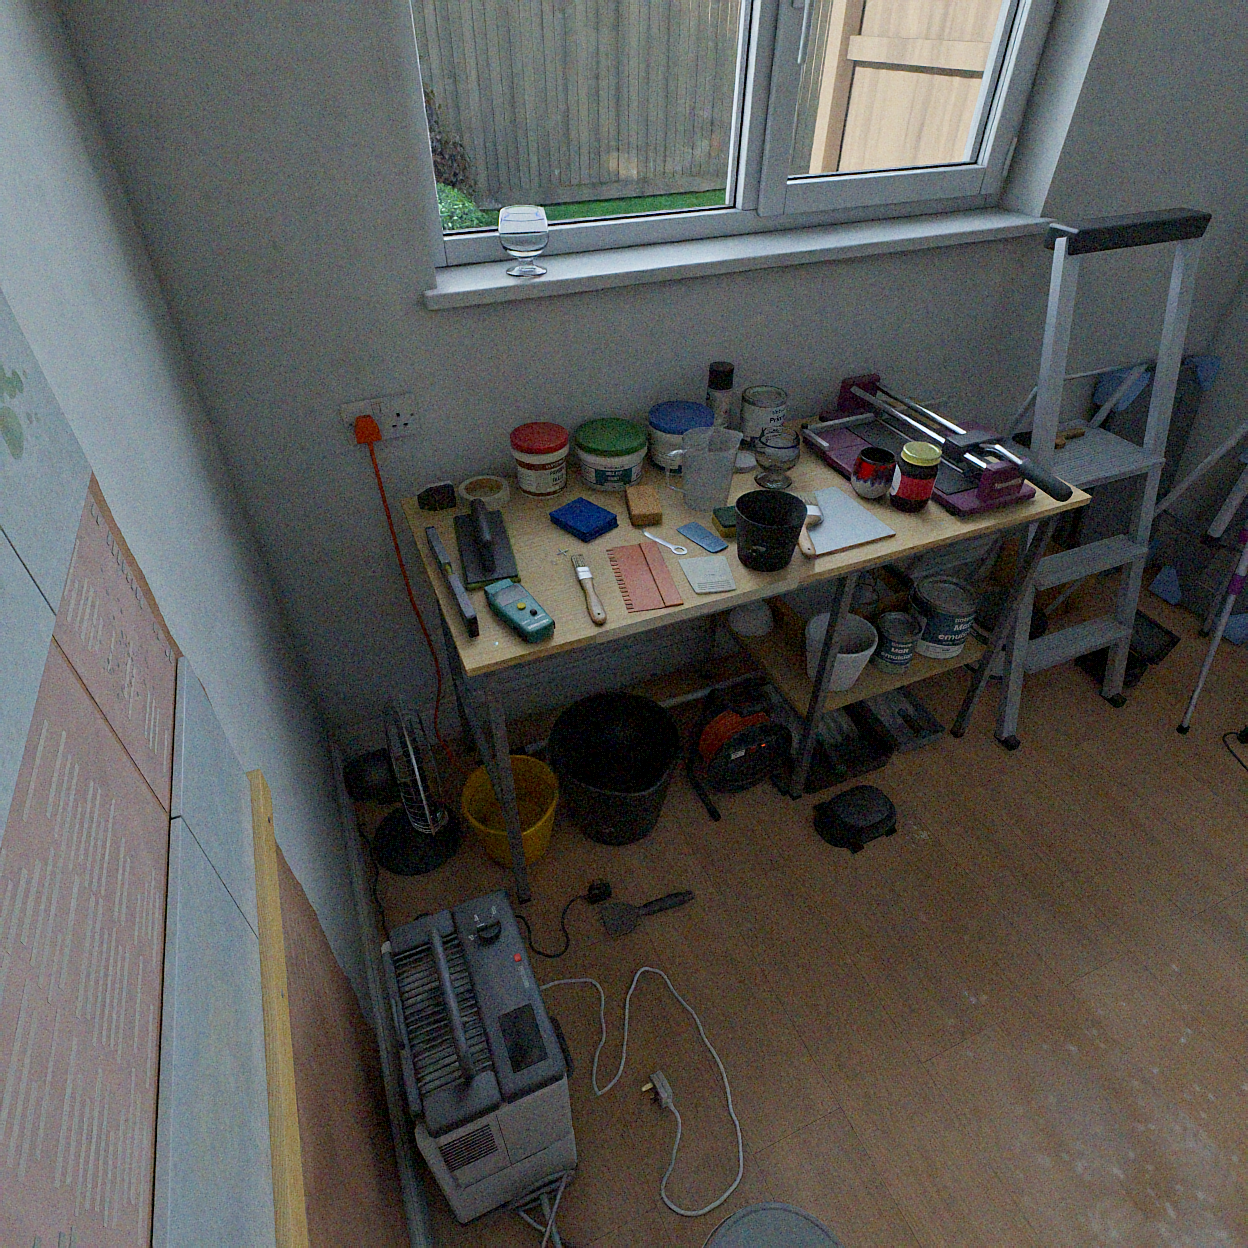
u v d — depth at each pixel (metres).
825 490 1.588
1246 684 2.252
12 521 0.428
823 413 1.839
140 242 1.149
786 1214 1.106
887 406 1.707
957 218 1.834
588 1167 1.319
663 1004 1.534
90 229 0.849
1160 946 1.628
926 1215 1.267
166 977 0.485
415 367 1.458
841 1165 1.321
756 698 1.871
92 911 0.415
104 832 0.458
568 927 1.661
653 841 1.831
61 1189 0.321
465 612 1.217
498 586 1.301
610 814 1.698
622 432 1.590
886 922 1.670
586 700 1.838
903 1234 1.247
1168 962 1.600
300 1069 0.764
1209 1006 1.530
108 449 0.687
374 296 1.354
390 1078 1.299
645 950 1.621
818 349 1.813
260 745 1.016
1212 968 1.590
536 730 2.110
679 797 1.932
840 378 1.893
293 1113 0.625
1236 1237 1.244
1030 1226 1.255
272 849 0.818
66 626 0.485
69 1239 0.317
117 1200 0.361
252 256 1.244
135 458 0.773
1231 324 2.339
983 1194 1.289
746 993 1.550
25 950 0.342
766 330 1.723
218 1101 0.499
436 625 1.850
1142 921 1.672
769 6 1.450
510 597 1.271
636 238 1.614
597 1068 1.442
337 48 1.131
